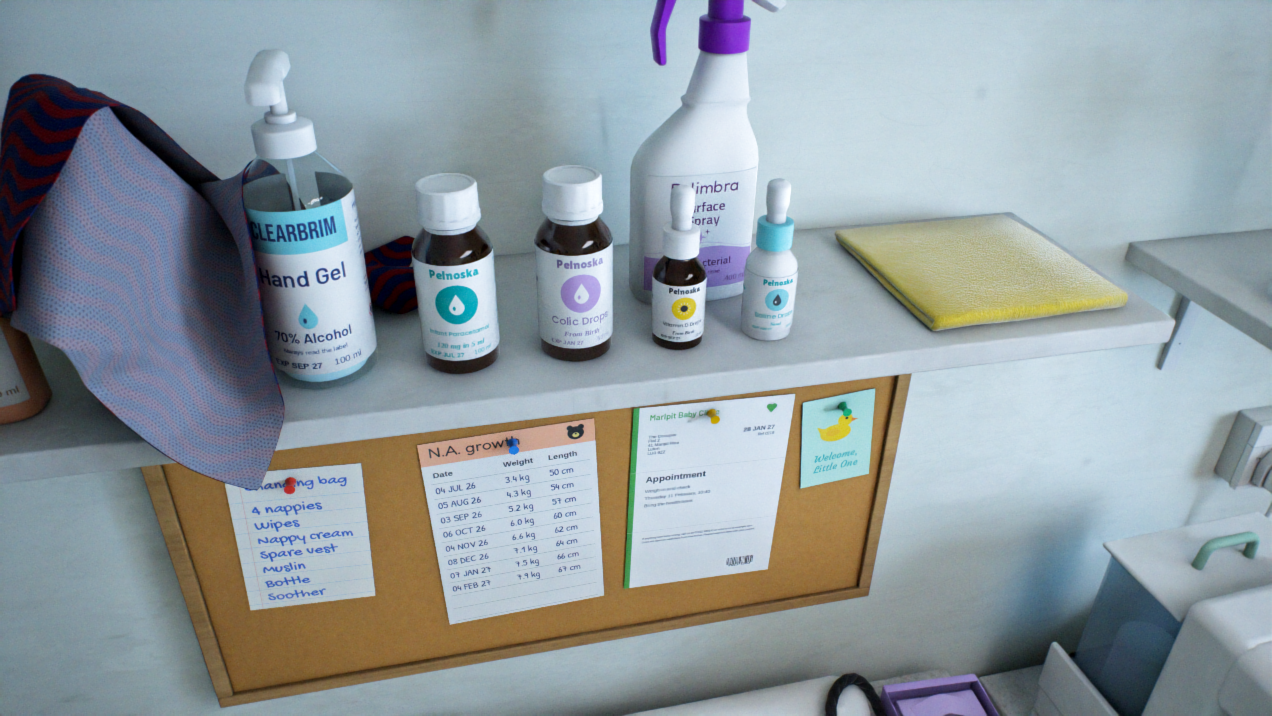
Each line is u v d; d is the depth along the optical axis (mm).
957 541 998
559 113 661
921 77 712
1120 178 804
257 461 494
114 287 443
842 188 745
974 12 695
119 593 782
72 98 439
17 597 761
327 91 617
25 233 433
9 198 434
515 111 653
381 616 845
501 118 653
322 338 522
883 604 1023
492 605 868
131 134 467
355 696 908
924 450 917
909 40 694
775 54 676
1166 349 918
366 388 543
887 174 748
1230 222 858
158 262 475
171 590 793
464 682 933
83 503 731
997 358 608
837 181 741
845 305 641
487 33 622
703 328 590
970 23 698
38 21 559
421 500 789
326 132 630
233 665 834
